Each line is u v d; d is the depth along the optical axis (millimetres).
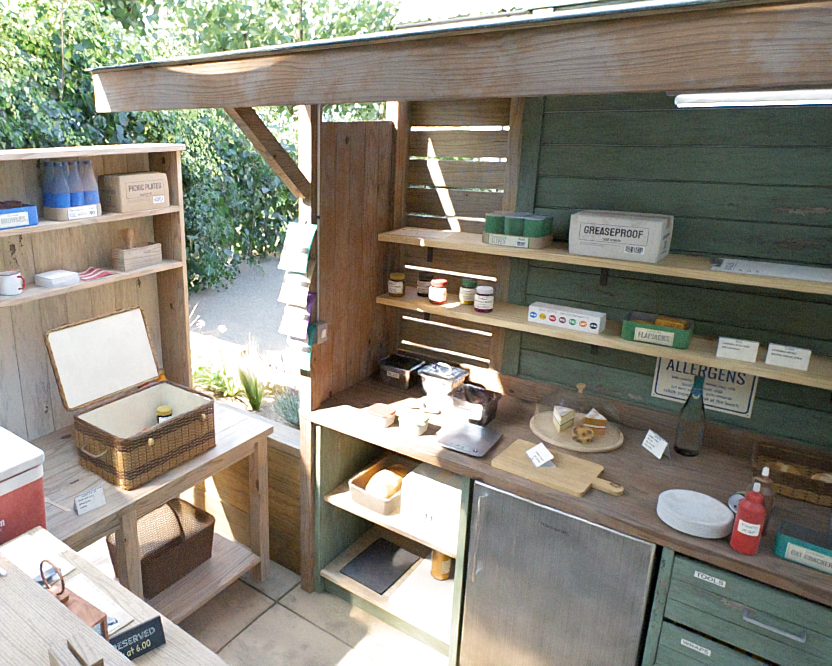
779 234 2044
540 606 2134
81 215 2461
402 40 1127
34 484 1935
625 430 2407
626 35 906
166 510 2981
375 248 2808
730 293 2164
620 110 2273
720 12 833
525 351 2676
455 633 2403
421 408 2574
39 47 7690
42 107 6959
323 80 1249
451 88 1087
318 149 2330
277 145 2184
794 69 798
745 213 2089
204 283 9456
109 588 1634
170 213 2846
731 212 2113
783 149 1992
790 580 1631
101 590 1621
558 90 979
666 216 2167
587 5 2268
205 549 2826
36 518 1965
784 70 804
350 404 2667
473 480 2241
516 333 2672
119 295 2865
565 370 2585
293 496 2893
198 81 1469
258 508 2822
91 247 2713
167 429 2354
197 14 23265
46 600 1126
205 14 23492
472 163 2699
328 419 2543
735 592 1731
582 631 2056
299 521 2906
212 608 2783
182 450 2440
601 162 2333
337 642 2589
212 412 2528
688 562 1792
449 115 2718
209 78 1445
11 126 6180
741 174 2074
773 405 2155
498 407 2616
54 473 2404
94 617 1247
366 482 2776
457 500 2352
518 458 2188
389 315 2965
